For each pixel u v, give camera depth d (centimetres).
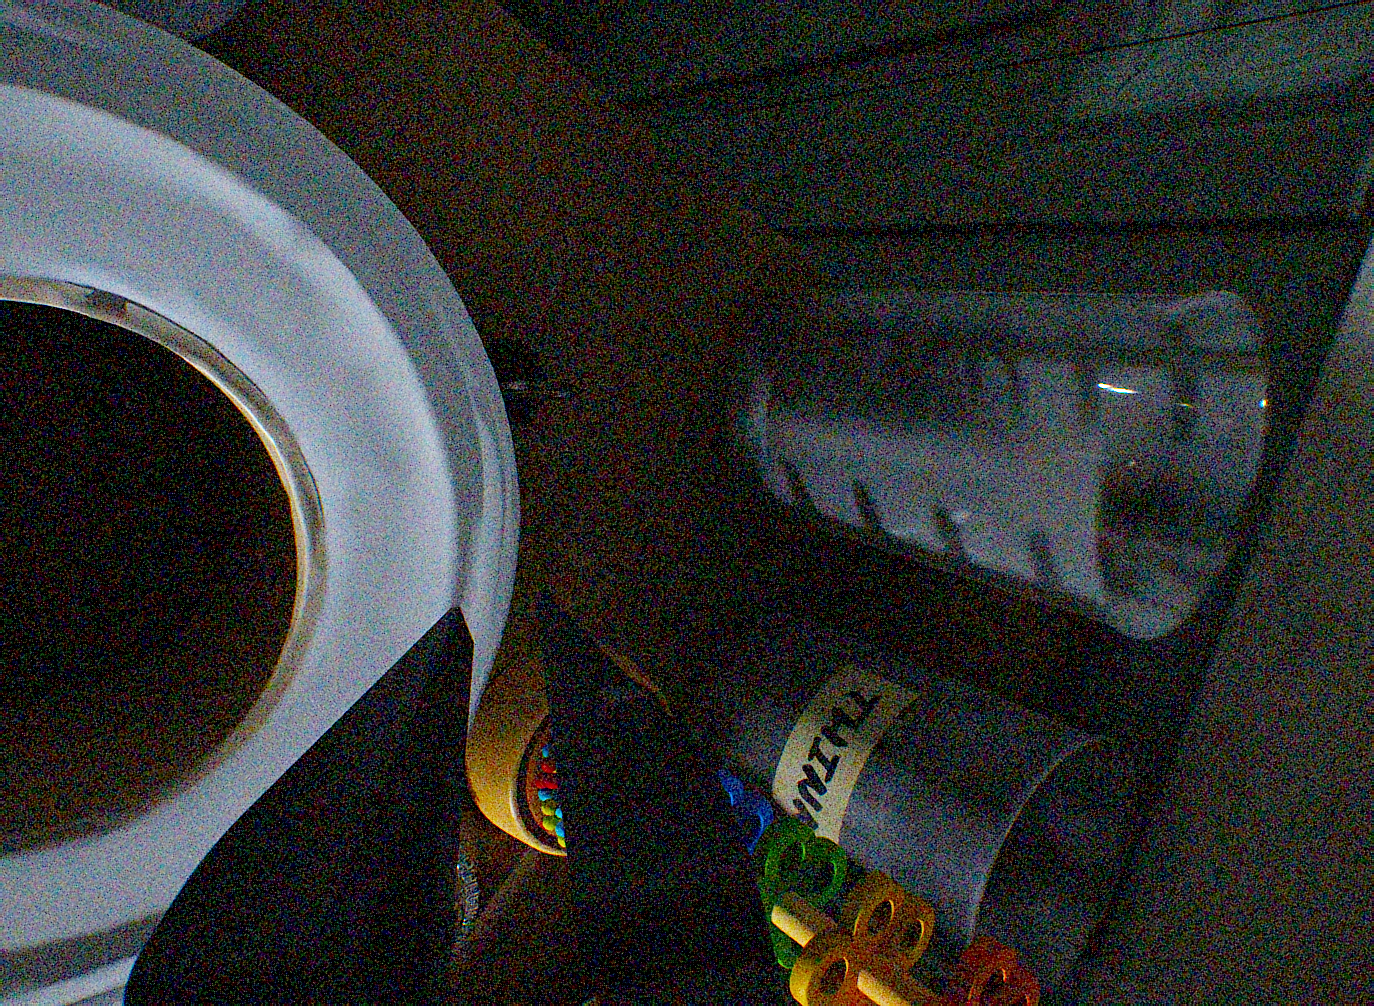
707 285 25.9
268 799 12.0
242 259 13.7
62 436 17.4
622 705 12.7
